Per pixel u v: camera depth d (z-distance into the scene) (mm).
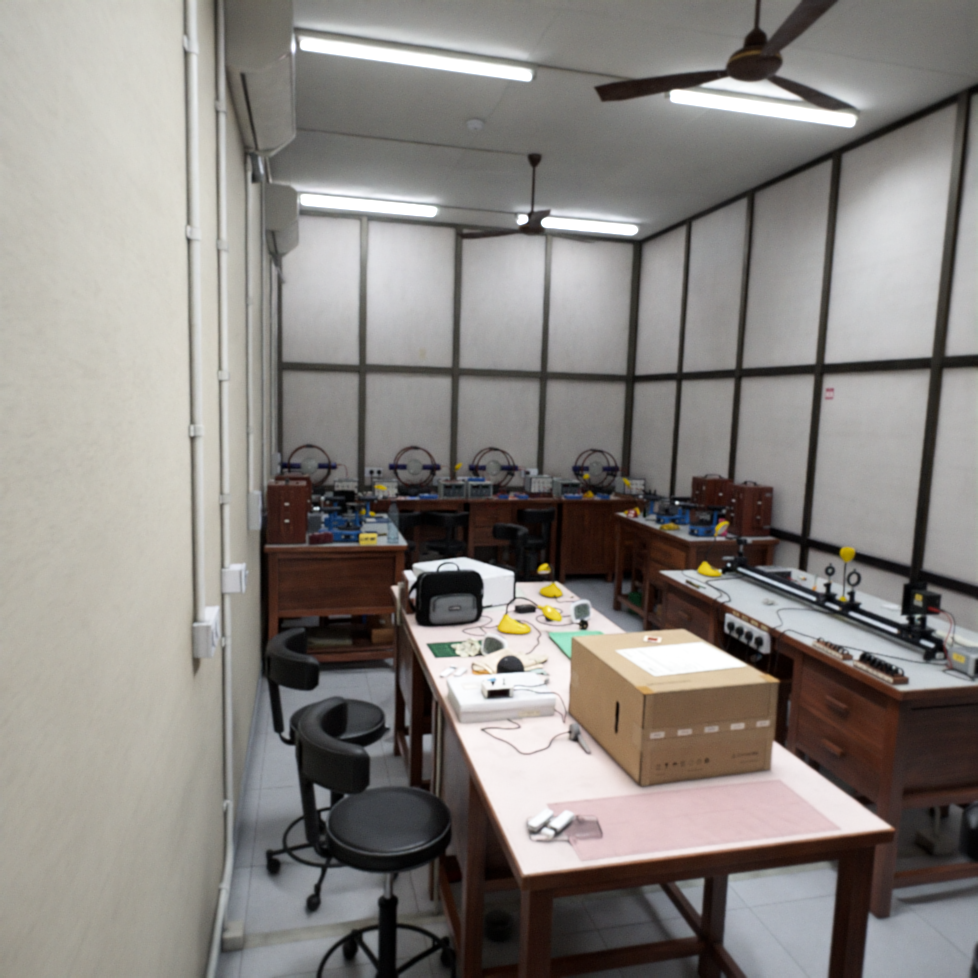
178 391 1666
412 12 3455
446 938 2445
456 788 2349
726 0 3269
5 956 703
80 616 937
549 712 2291
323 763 1951
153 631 1393
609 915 2711
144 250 1309
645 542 7051
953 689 2653
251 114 3110
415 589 3181
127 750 1189
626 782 1907
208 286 2185
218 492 2450
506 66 3897
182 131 1714
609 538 7742
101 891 1037
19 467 735
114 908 1109
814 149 5088
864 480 4840
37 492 785
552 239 7792
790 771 1993
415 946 2527
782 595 3894
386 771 3707
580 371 8071
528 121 4747
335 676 4945
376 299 7470
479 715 2235
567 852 1601
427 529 7789
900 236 4551
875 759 2747
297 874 2887
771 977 2439
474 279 7677
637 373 8138
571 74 4051
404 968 2293
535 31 3595
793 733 3204
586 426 8165
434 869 2664
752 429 6050
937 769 2765
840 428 5057
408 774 3334
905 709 2644
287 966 2420
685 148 5149
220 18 2317
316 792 3489
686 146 5109
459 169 5776
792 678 3212
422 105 4543
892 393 4611
